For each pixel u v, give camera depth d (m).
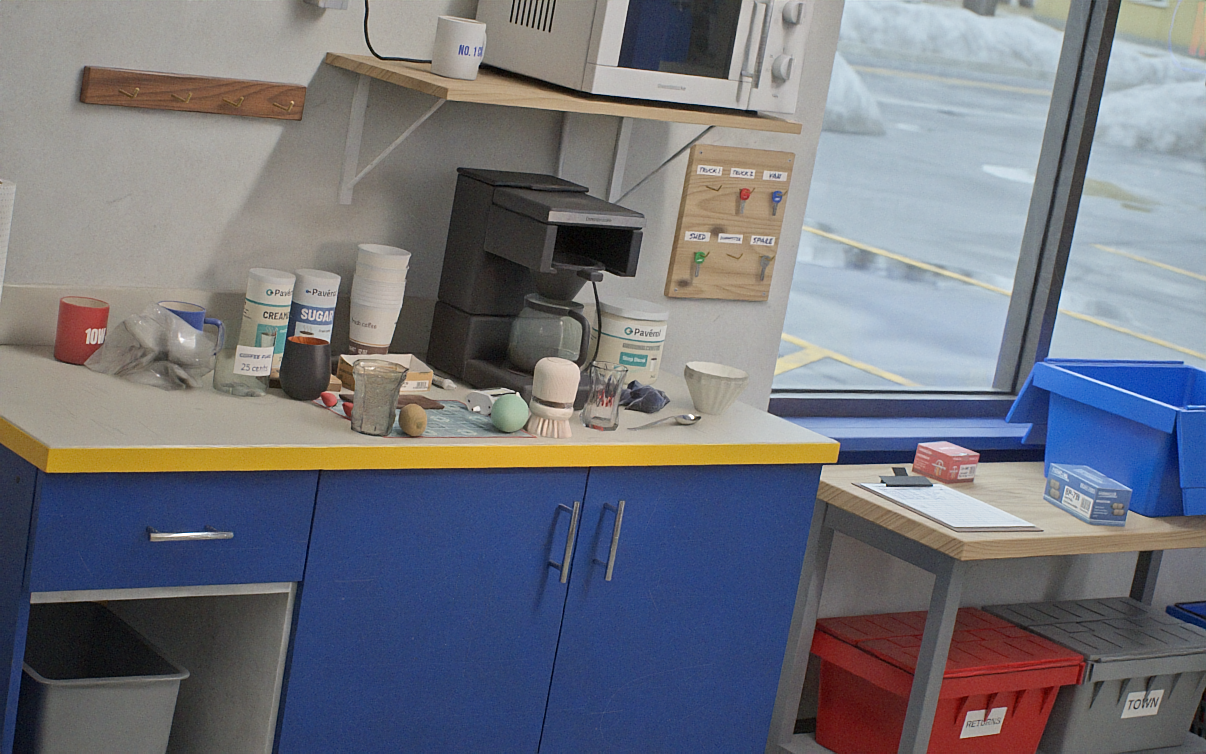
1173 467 5.165
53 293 4.054
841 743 5.138
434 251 4.524
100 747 3.804
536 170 4.614
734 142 4.886
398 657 3.967
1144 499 5.176
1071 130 5.643
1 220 3.829
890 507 4.873
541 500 4.060
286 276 4.194
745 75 4.339
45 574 3.540
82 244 4.091
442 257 4.538
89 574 3.584
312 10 4.237
